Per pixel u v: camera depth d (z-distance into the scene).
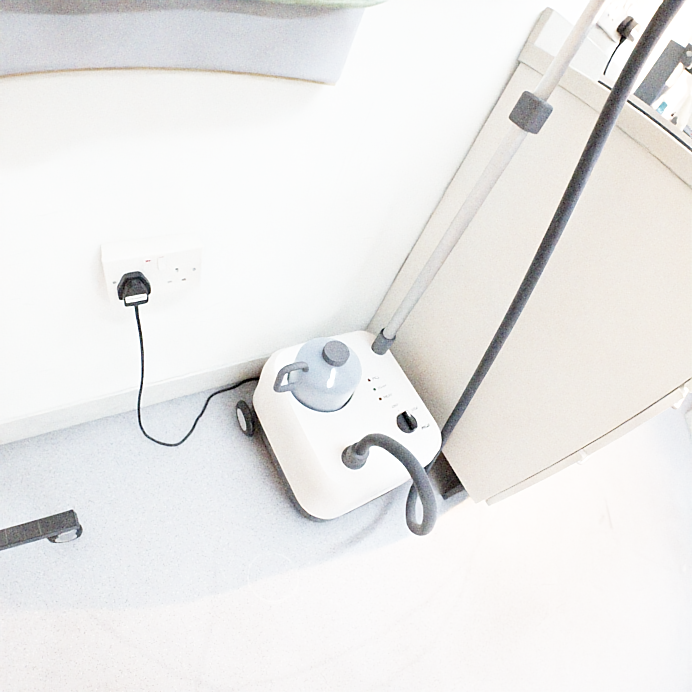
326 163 0.567
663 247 0.447
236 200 0.542
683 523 1.215
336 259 0.783
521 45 0.517
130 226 0.478
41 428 0.691
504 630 0.787
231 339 0.825
